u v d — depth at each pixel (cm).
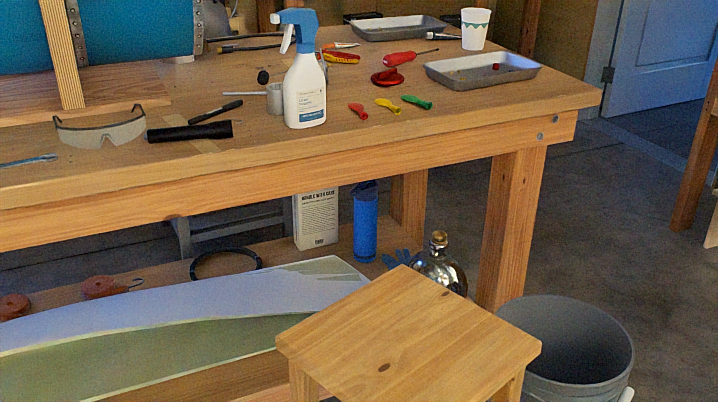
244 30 304.0
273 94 122.9
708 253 239.9
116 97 127.6
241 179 116.7
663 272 228.9
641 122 354.9
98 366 152.7
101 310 149.3
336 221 199.6
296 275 179.5
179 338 162.0
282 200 218.9
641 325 203.2
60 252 236.4
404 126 122.6
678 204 248.6
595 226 256.4
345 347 105.1
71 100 121.0
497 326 110.1
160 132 111.4
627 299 214.9
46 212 104.7
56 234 107.1
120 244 241.5
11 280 220.9
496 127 136.2
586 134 339.2
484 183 288.4
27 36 120.6
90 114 123.6
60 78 118.5
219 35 199.6
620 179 293.2
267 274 177.9
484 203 272.1
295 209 194.6
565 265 232.1
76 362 154.0
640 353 191.9
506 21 397.6
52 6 112.7
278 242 203.1
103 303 154.0
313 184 123.6
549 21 362.3
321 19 360.0
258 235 248.0
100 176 102.7
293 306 160.2
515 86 141.4
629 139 332.6
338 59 154.3
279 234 248.8
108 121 121.2
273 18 108.3
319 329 109.0
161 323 144.1
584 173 298.3
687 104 380.9
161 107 128.0
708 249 242.4
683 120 358.2
